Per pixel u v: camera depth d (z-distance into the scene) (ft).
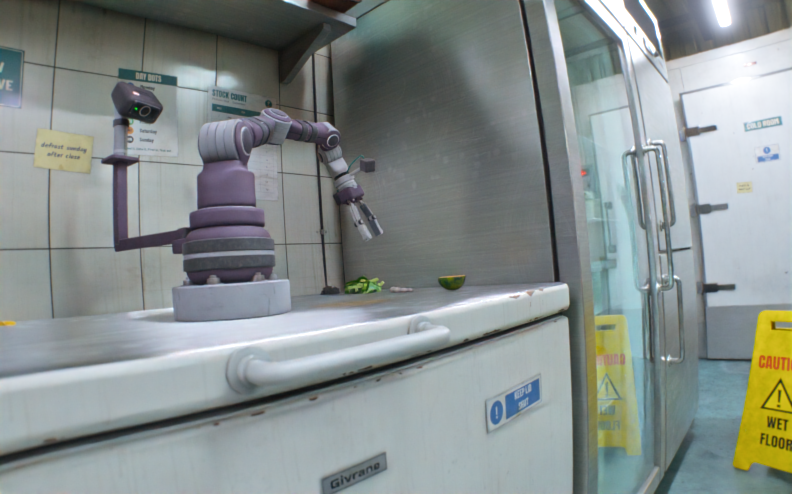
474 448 2.004
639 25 5.689
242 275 1.989
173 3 3.164
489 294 2.348
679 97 10.838
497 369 2.182
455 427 1.917
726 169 9.901
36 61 2.706
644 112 4.760
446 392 1.892
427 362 1.851
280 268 4.094
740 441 5.038
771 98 9.100
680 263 5.438
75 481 0.897
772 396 4.842
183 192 3.490
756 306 9.455
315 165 4.479
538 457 2.434
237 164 2.102
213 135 2.068
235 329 1.542
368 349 1.365
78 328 1.787
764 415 4.868
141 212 3.230
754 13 14.427
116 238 2.681
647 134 4.723
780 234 9.092
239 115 3.903
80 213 2.896
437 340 1.584
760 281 9.404
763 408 4.899
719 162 10.010
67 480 0.885
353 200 3.191
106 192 3.043
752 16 14.480
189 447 1.111
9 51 2.585
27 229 2.629
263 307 1.955
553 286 2.681
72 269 2.827
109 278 3.014
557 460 2.608
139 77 3.255
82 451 0.934
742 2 13.661
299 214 4.295
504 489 2.165
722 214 10.006
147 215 3.262
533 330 2.481
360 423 1.547
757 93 9.300
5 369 0.861
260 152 4.036
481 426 2.054
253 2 3.341
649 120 4.906
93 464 0.931
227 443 1.192
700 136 10.297
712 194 10.159
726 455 5.368
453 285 2.981
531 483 2.364
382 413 1.624
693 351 5.865
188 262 1.972
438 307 1.921
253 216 2.075
